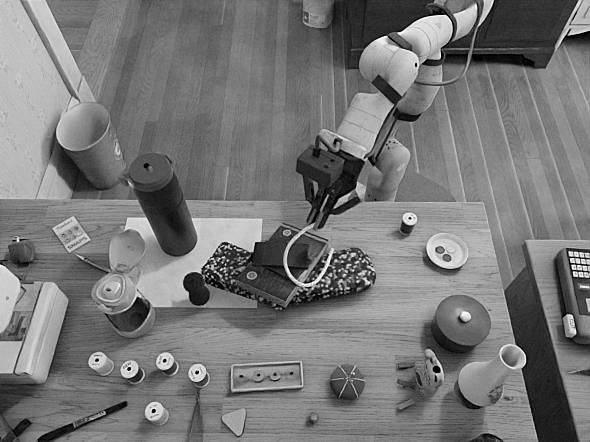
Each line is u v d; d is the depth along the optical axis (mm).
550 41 2279
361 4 2134
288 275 907
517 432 857
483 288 998
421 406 881
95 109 1963
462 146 2155
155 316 975
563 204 1990
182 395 896
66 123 1924
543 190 2027
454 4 1038
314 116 2259
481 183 2050
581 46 2477
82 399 895
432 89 1179
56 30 1919
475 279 1008
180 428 867
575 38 2509
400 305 981
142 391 900
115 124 2248
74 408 887
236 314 975
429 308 977
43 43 1854
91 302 993
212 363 925
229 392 897
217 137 2200
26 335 871
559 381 899
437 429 861
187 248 1027
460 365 918
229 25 2604
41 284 926
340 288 947
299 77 2394
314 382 904
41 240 1069
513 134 2186
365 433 858
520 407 878
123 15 2656
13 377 860
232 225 1082
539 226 1938
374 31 2239
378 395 891
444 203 1106
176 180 886
